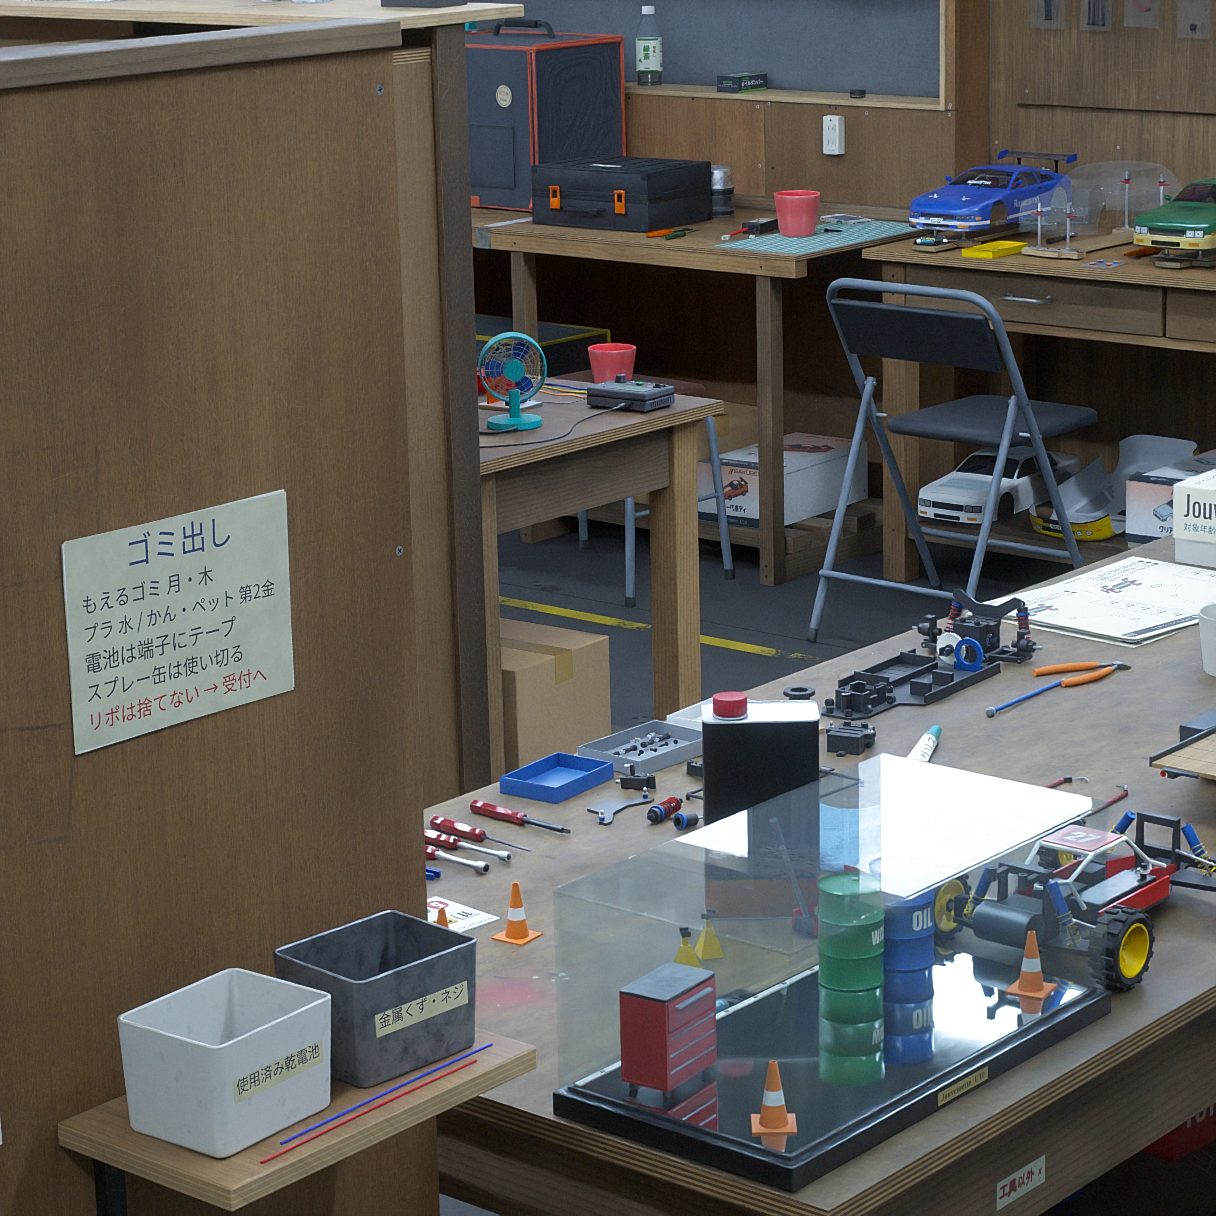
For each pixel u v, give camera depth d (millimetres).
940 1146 2432
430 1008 2294
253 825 2333
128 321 2169
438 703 4865
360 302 2339
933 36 7463
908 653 3747
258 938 2354
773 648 6638
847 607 6954
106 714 2203
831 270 7623
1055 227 7194
